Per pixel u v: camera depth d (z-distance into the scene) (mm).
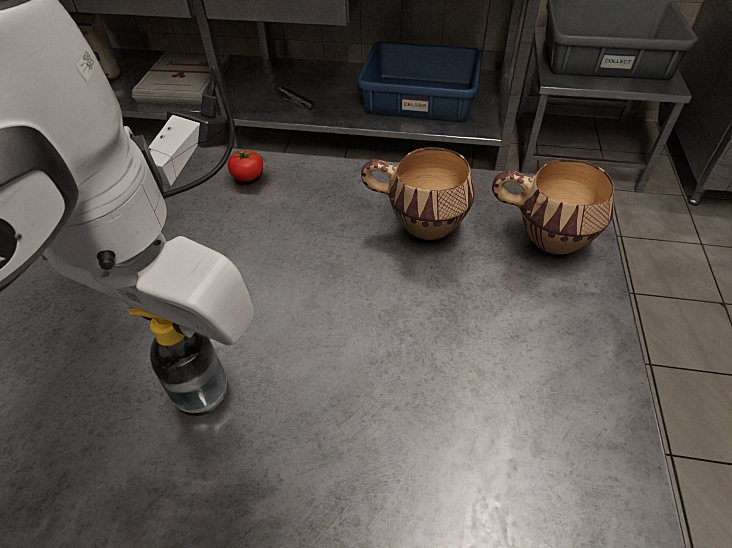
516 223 786
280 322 668
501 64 2527
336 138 2555
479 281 708
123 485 530
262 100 2351
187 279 391
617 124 2560
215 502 517
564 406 579
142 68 2592
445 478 528
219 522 504
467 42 2478
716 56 1993
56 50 263
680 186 2247
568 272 716
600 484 520
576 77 1985
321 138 2558
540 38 2225
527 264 728
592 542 484
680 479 1398
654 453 541
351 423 571
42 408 592
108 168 321
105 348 646
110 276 403
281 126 2228
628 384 596
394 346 639
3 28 239
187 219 809
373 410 581
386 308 680
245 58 2643
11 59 247
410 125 2182
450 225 706
